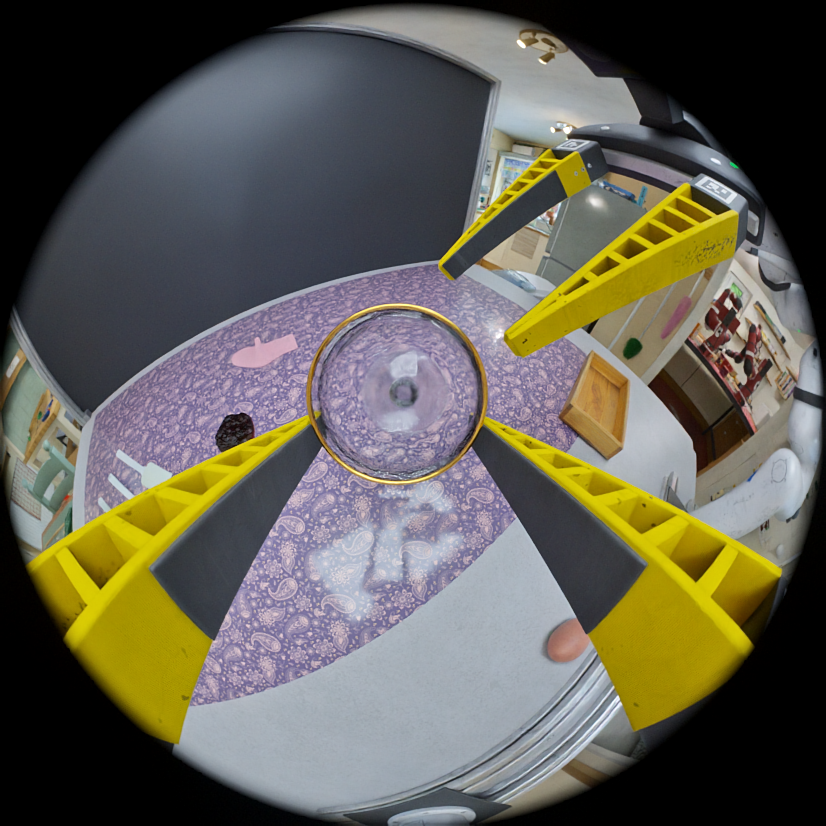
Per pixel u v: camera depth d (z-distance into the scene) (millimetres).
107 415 309
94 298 174
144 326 358
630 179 898
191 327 484
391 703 152
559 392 488
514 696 153
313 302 615
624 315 1092
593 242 1135
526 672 177
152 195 150
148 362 424
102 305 208
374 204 578
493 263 3038
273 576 237
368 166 456
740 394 722
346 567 261
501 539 299
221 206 316
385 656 196
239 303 554
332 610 224
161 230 239
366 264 749
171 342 457
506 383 482
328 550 270
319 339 512
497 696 156
